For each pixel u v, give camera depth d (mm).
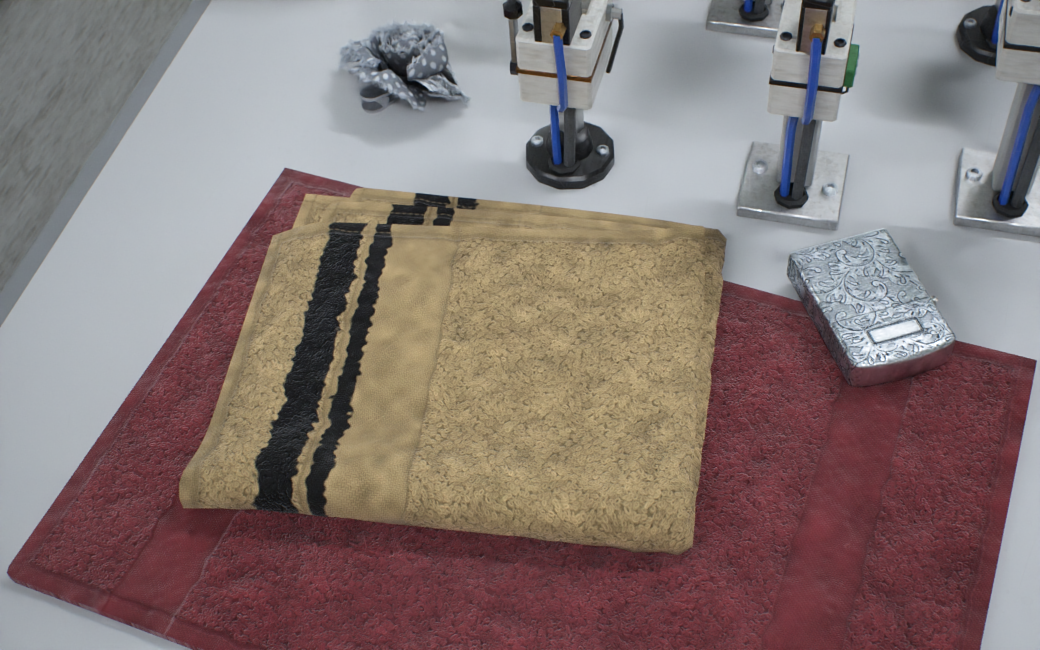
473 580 484
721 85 651
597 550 489
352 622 476
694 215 598
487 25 690
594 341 532
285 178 621
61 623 487
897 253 551
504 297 549
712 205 601
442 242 570
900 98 638
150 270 595
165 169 635
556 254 562
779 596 474
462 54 676
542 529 481
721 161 618
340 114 653
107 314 580
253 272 585
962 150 606
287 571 491
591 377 521
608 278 552
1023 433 516
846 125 629
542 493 482
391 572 488
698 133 631
